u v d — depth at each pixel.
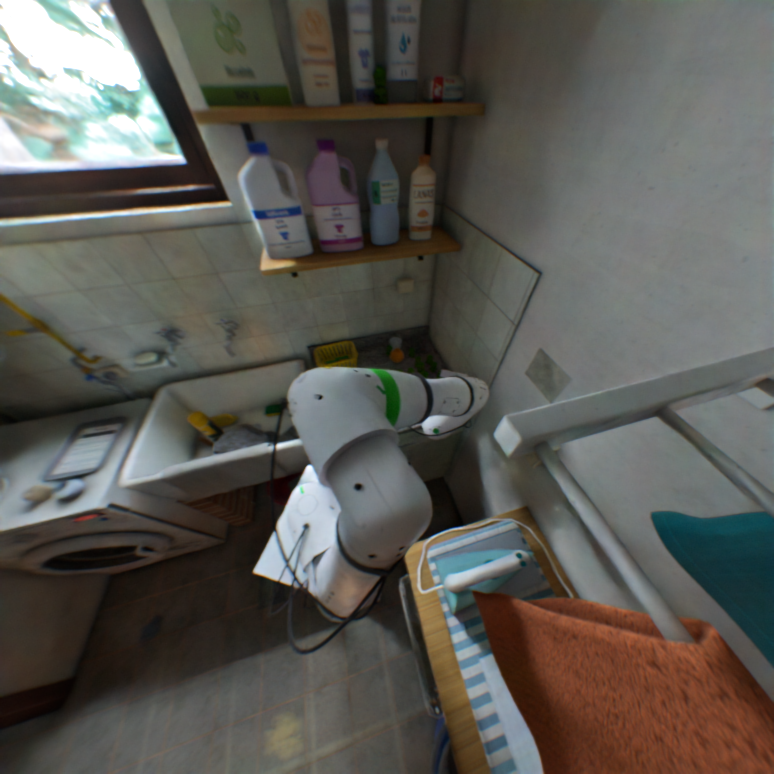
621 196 0.408
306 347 1.292
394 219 0.838
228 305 1.031
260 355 1.254
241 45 0.513
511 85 0.562
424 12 0.632
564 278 0.538
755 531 0.224
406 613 1.138
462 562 0.622
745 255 0.300
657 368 0.411
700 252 0.336
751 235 0.293
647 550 0.491
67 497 0.870
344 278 1.077
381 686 1.161
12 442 1.045
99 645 1.256
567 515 0.683
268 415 1.399
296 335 1.223
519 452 0.175
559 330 0.579
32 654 1.077
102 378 1.121
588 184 0.452
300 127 0.721
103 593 1.384
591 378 0.528
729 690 0.094
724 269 0.319
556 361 0.607
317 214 0.765
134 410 1.146
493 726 0.515
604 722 0.145
